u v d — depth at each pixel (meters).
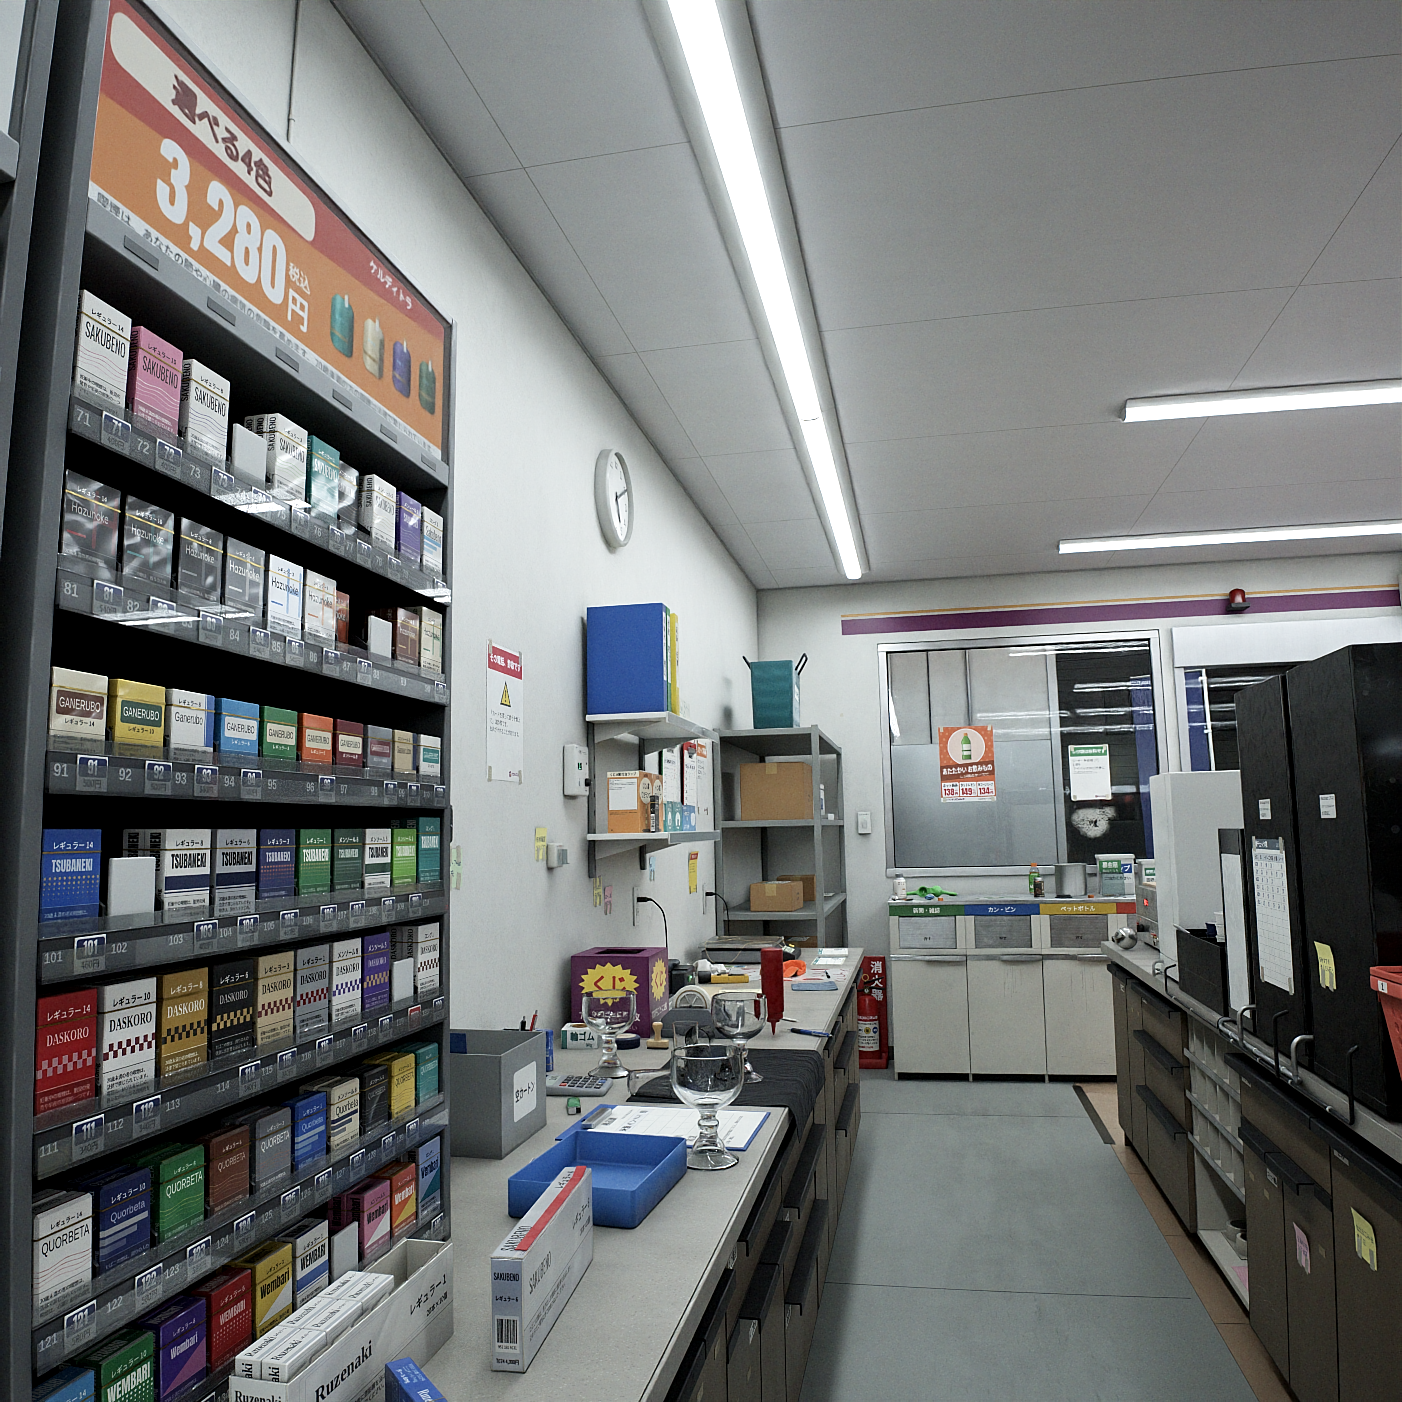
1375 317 2.860
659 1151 1.549
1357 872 1.662
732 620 5.313
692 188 2.266
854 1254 3.086
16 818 0.696
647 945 3.425
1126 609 5.727
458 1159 1.607
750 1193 1.464
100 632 0.855
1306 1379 1.981
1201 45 1.827
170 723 0.853
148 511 0.834
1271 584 5.584
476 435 2.236
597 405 3.135
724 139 2.035
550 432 2.707
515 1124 1.664
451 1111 1.630
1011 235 2.464
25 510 0.724
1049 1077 5.123
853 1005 4.116
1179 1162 3.056
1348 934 1.705
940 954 5.254
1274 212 2.356
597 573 3.064
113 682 0.796
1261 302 2.784
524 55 1.847
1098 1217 3.306
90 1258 0.730
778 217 2.357
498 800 2.271
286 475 1.029
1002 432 3.740
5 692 0.710
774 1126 1.765
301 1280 0.982
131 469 0.847
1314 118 2.020
